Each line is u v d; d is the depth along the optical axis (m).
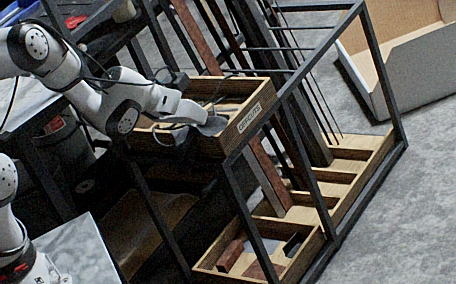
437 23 3.978
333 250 2.945
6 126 2.427
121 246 2.990
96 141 3.526
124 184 3.334
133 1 2.859
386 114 3.468
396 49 3.333
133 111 2.240
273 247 2.974
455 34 3.347
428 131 3.321
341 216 2.988
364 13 2.987
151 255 2.901
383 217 2.999
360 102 3.657
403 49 3.338
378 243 2.898
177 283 3.087
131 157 2.650
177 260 2.880
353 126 3.526
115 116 2.220
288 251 2.916
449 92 3.463
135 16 2.784
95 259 2.008
